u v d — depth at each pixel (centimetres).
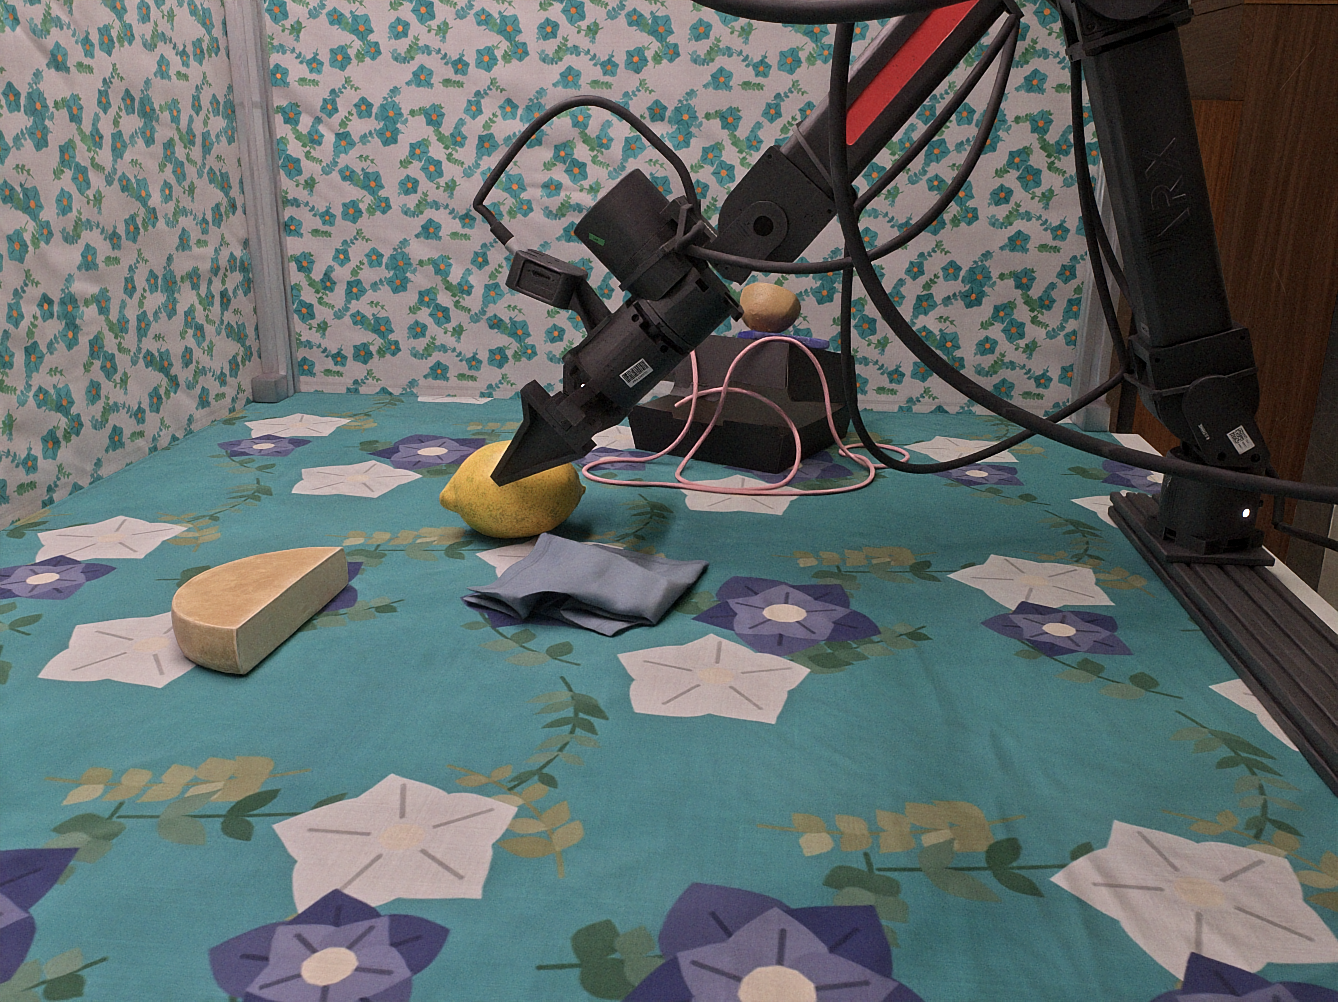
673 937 42.6
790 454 100.7
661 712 58.9
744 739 56.4
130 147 98.3
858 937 42.7
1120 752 55.7
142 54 99.5
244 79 115.8
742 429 99.7
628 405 79.1
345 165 119.8
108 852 47.1
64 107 89.2
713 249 72.8
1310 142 253.9
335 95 117.7
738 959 41.5
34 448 87.3
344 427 113.3
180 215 106.8
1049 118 111.7
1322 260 261.6
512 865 46.6
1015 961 41.6
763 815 50.2
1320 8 245.5
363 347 125.8
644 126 74.4
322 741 55.8
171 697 59.9
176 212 106.0
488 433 111.7
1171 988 40.3
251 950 41.7
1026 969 41.2
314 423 114.7
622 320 76.8
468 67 115.5
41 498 88.3
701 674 63.1
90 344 93.7
